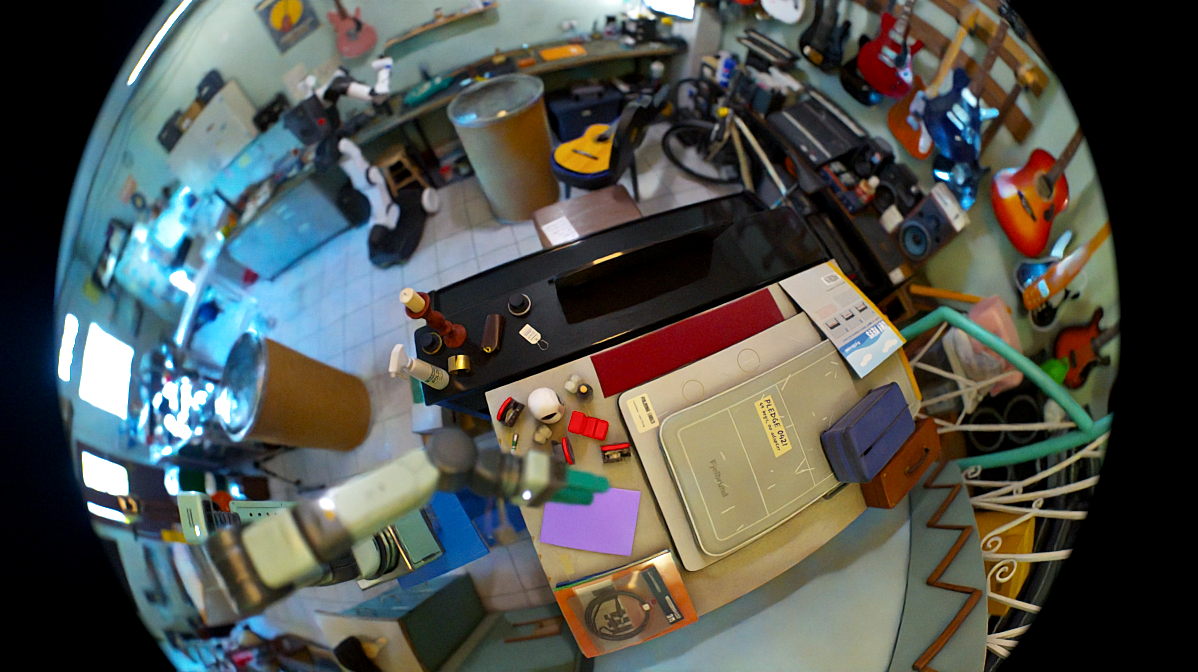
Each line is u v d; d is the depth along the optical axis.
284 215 1.850
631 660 0.669
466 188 2.445
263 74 1.048
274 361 1.058
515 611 1.300
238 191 1.697
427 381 0.782
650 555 0.661
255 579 0.129
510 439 0.792
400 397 1.819
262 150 1.585
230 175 1.507
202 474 1.221
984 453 0.626
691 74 2.190
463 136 1.547
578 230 1.572
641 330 0.959
